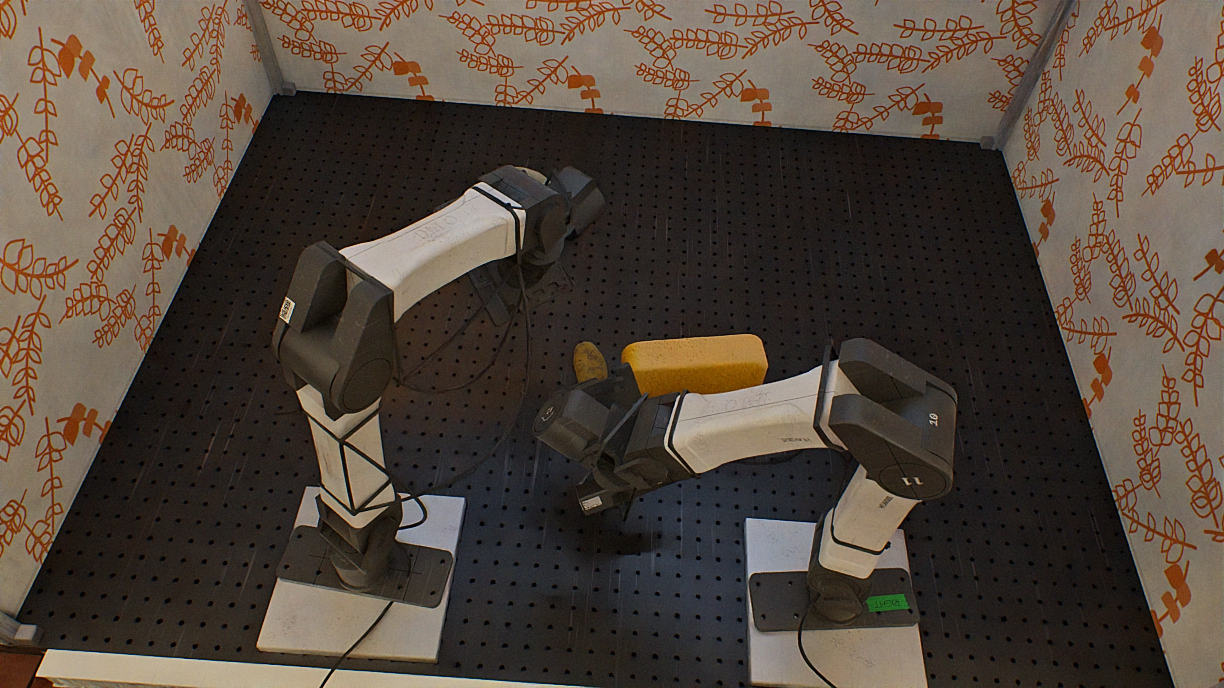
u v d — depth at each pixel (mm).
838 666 997
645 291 1351
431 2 1448
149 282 1226
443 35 1497
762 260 1405
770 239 1435
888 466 713
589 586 1056
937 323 1343
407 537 1065
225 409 1181
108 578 1031
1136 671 1028
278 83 1573
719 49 1490
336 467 843
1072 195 1339
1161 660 1038
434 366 1243
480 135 1557
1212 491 980
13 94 931
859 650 1010
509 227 831
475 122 1578
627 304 1333
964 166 1575
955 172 1564
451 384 1226
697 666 1005
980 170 1571
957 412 1243
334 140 1528
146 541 1061
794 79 1531
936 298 1375
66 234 1037
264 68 1549
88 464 1114
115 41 1105
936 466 695
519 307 1023
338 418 765
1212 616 965
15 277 955
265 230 1387
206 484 1112
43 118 981
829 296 1365
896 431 694
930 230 1469
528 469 1150
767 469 1169
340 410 761
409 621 1002
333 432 794
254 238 1376
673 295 1349
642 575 1069
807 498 1146
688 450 810
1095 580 1096
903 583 1052
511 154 1530
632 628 1028
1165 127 1117
